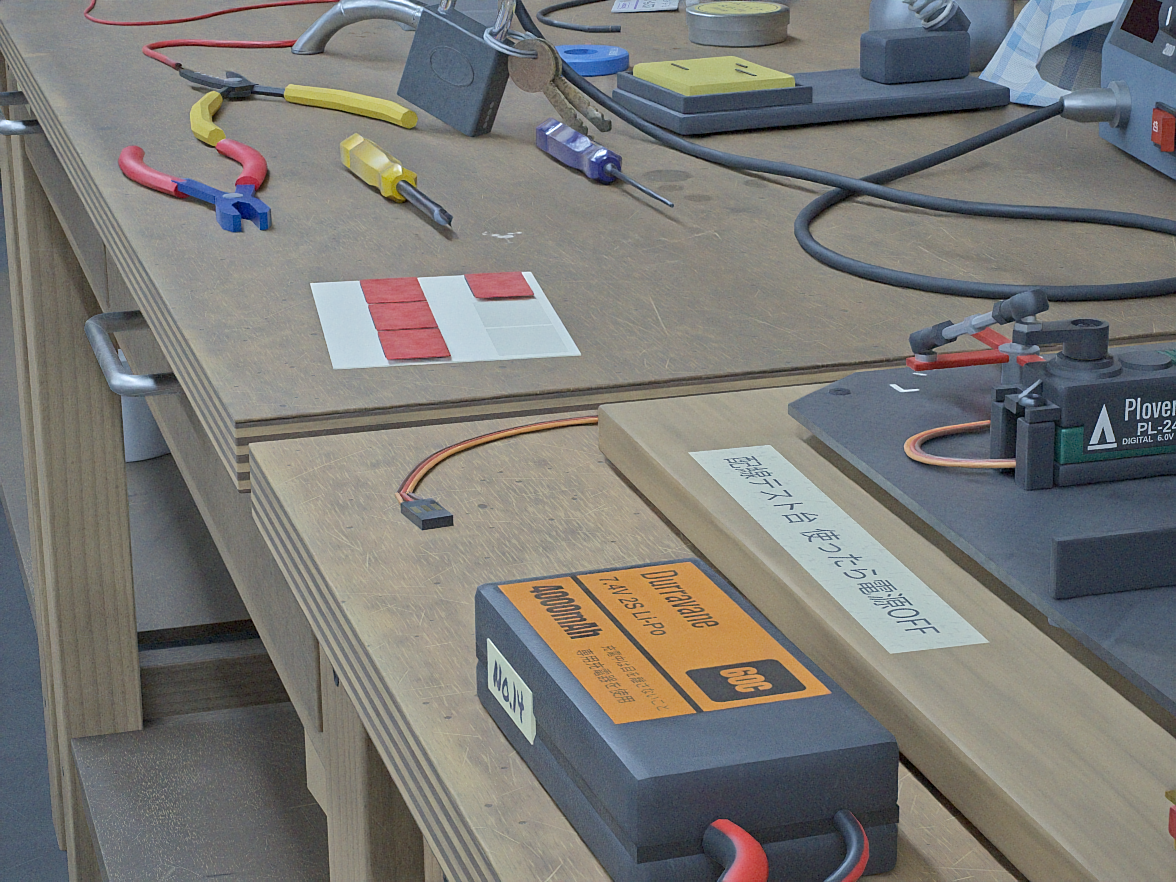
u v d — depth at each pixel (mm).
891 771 441
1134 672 470
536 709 477
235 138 1076
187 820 1862
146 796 1901
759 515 577
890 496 589
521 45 1051
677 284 836
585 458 667
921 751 476
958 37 1120
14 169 1918
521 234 905
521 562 595
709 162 1017
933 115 1103
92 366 1926
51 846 2190
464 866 476
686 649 477
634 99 1097
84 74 1230
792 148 1041
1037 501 559
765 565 549
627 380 734
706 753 434
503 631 494
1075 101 1004
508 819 470
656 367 746
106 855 1812
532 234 905
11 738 2401
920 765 477
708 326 787
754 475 604
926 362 632
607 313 803
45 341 1911
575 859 454
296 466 664
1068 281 833
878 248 879
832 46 1277
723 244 887
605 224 918
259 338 781
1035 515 551
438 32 1064
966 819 467
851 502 585
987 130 1070
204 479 1045
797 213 930
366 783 778
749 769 432
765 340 771
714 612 495
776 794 435
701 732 442
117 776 1934
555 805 475
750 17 1272
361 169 983
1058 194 954
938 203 921
